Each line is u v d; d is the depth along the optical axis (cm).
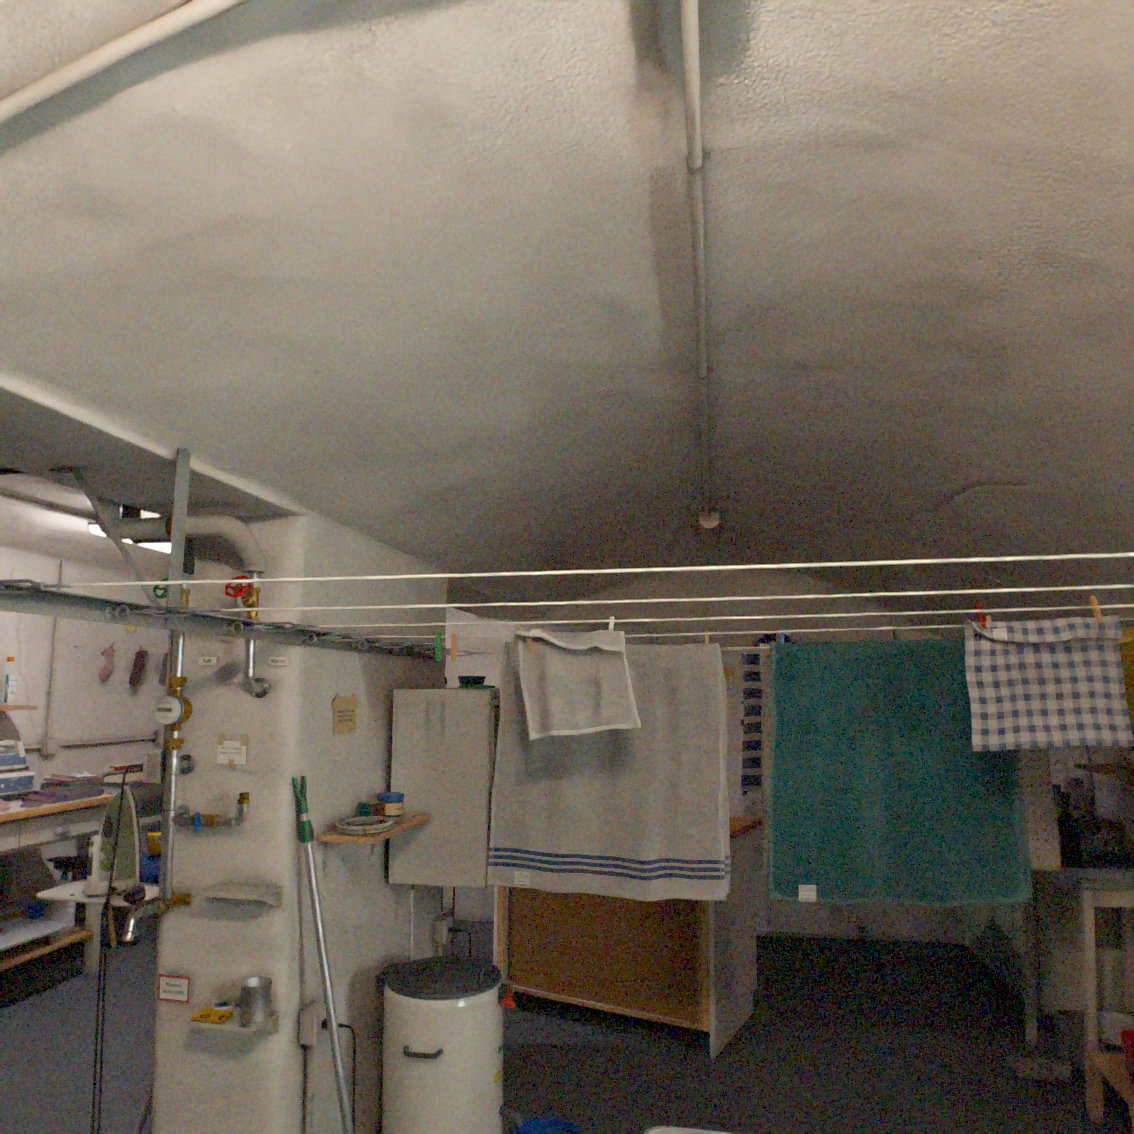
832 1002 367.0
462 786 264.9
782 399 214.4
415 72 95.7
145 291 118.5
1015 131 102.1
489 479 248.2
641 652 229.9
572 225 131.6
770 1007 362.2
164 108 90.3
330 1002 202.1
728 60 97.0
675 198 126.0
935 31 89.3
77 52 80.4
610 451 253.8
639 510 337.7
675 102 104.5
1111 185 106.3
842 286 151.2
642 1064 306.5
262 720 212.0
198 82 88.7
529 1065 305.4
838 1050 316.6
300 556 218.6
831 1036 330.0
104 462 165.6
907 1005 361.4
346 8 84.9
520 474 253.0
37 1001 354.1
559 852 225.2
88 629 474.4
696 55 92.7
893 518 307.0
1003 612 353.0
